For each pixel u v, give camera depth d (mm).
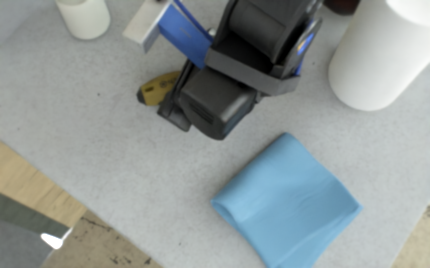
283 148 653
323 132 680
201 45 575
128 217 643
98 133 676
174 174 661
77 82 698
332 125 683
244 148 672
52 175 658
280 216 640
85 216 1548
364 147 674
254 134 678
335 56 664
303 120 685
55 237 1460
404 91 699
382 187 658
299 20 446
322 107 691
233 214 621
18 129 677
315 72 706
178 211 646
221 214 638
